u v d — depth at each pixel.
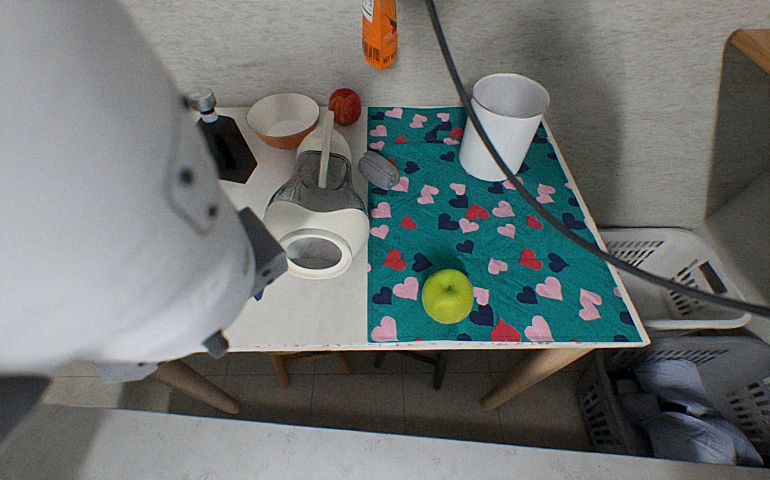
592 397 1.152
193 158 0.090
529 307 0.543
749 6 0.704
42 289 0.064
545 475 0.497
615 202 1.187
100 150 0.059
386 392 1.166
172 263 0.093
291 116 0.791
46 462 0.508
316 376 1.197
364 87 0.838
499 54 0.777
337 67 0.798
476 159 0.665
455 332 0.520
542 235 0.624
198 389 0.863
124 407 1.142
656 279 0.187
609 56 0.783
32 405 0.096
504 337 0.515
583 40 0.755
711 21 0.726
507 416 1.123
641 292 1.374
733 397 1.096
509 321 0.530
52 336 0.079
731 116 0.914
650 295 1.367
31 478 0.497
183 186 0.085
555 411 1.131
